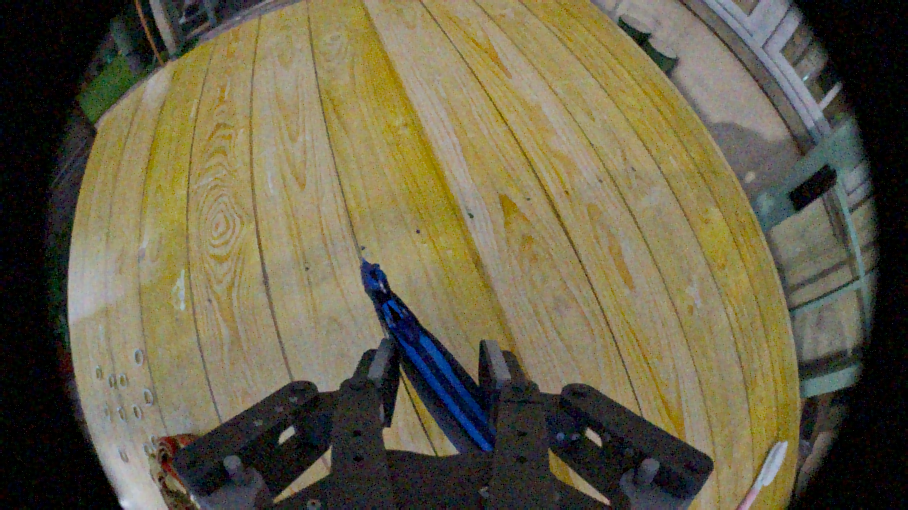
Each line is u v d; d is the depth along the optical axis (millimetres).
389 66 418
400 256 328
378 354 120
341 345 291
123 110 349
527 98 425
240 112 366
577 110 432
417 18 472
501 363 117
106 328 231
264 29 439
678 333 338
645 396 307
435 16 479
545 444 64
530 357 310
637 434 68
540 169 385
